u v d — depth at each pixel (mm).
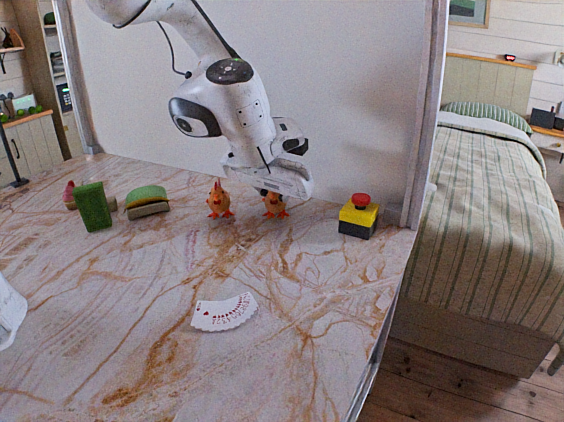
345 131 693
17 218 771
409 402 991
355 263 585
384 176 695
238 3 666
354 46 596
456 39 2145
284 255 613
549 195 1140
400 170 670
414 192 644
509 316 863
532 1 1725
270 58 697
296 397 363
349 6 560
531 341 896
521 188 1141
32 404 329
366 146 685
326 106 688
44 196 890
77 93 1126
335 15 582
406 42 543
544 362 1038
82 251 633
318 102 692
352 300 504
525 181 1186
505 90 2094
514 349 944
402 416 948
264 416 341
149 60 881
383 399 1012
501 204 1028
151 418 333
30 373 368
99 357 406
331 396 362
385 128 645
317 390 370
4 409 319
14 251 631
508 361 976
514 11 1819
